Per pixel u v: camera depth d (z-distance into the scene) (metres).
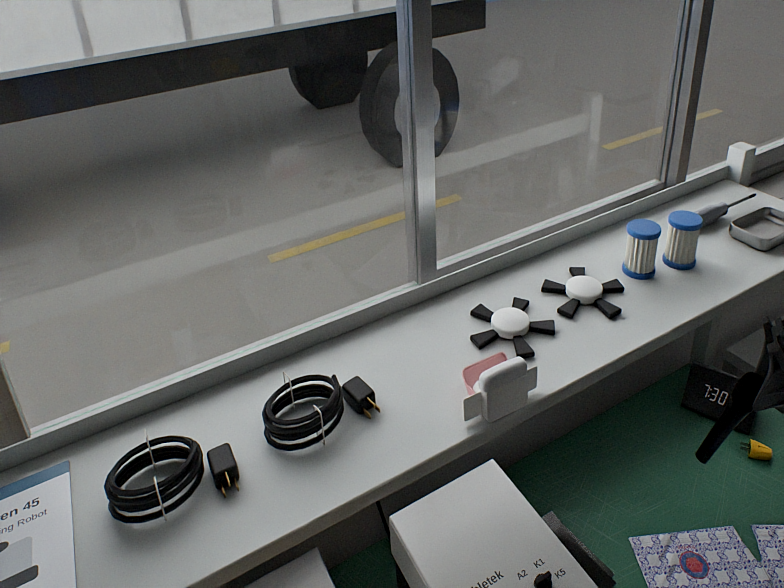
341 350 0.920
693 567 1.099
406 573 0.994
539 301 0.995
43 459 0.774
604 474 1.281
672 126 1.498
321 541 1.182
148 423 0.816
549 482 1.272
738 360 1.643
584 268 1.050
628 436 1.362
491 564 0.930
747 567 1.093
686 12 1.392
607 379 1.485
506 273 1.069
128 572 0.639
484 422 0.784
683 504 1.211
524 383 0.788
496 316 0.935
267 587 0.992
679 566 1.102
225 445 0.743
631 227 1.018
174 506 0.689
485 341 0.903
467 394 0.827
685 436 1.353
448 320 0.966
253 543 0.659
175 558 0.649
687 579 1.082
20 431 0.926
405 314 0.986
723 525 1.168
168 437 0.740
